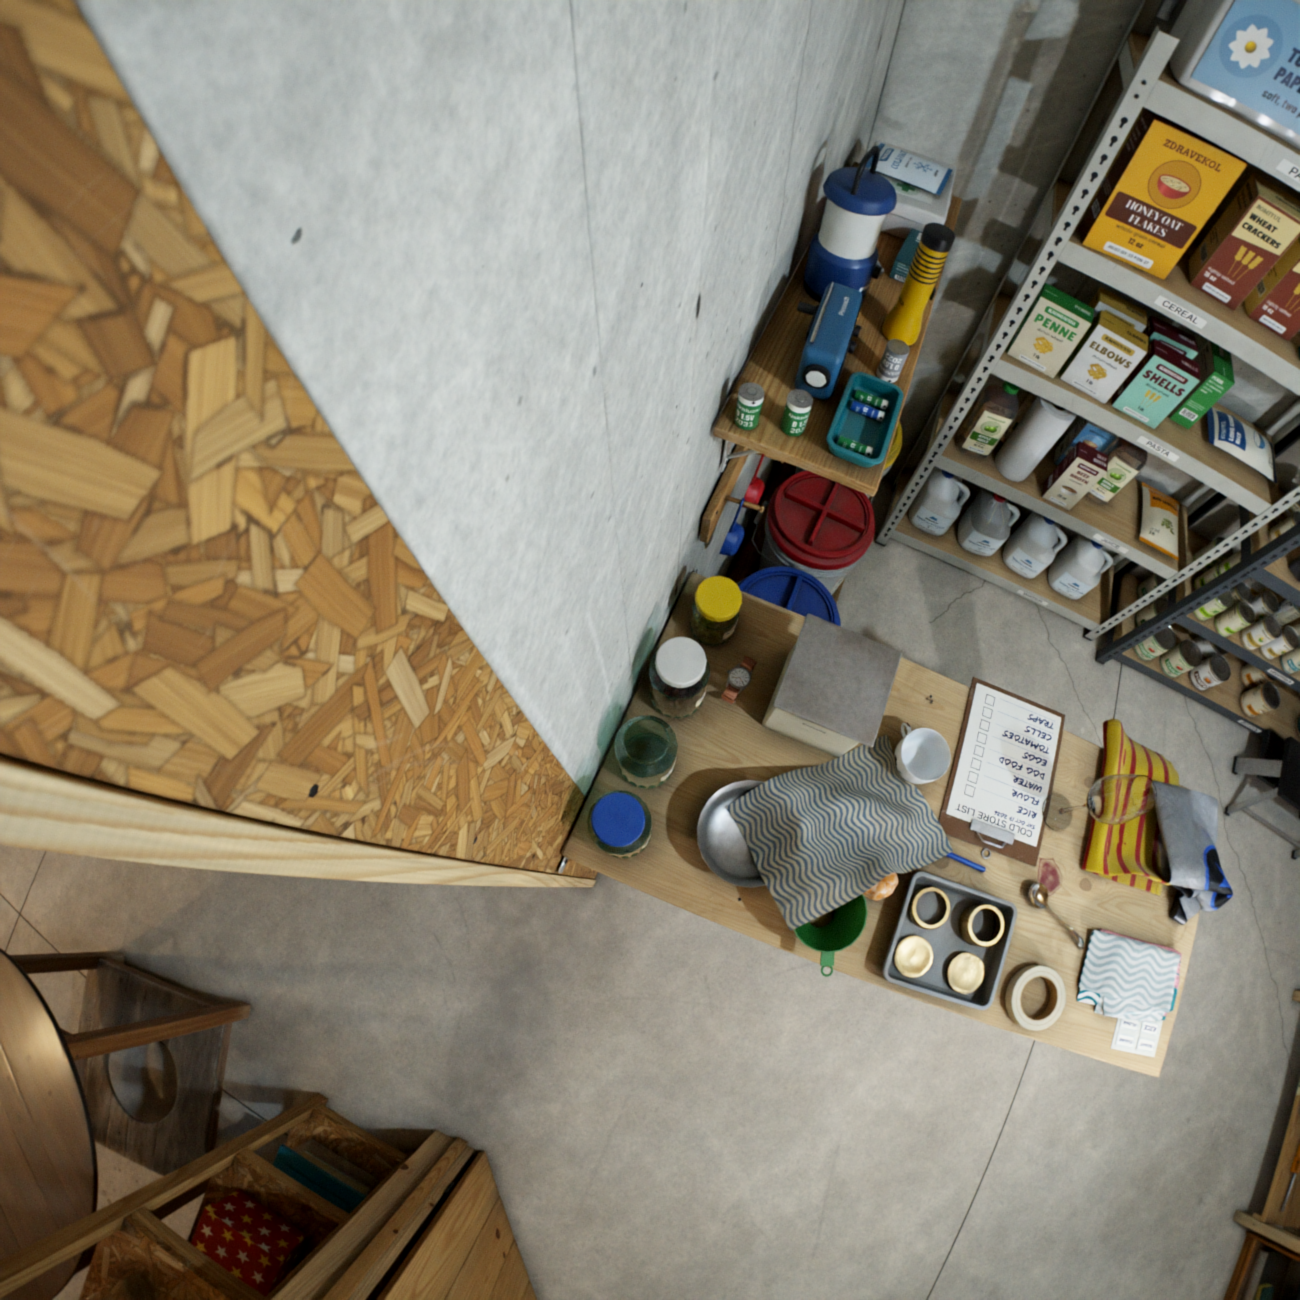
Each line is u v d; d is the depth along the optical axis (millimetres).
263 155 126
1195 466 1274
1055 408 1420
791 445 837
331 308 178
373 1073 1647
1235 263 885
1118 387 1237
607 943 1788
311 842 288
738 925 1004
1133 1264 1411
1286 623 1615
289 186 139
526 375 323
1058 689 2038
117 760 163
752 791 1040
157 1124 1439
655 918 1812
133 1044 1175
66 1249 639
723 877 984
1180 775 1940
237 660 204
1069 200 918
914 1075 1660
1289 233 774
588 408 424
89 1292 717
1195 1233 1426
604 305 373
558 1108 1634
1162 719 2005
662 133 327
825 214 807
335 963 1746
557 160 250
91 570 135
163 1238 787
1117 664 2070
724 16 314
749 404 794
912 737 1083
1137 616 1994
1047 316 1187
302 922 1781
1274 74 566
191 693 187
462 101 178
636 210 349
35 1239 805
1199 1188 1478
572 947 1783
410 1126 1601
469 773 489
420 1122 1606
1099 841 1016
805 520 1696
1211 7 551
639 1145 1603
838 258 844
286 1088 1616
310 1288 789
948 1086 1646
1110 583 2050
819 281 893
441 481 291
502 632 445
